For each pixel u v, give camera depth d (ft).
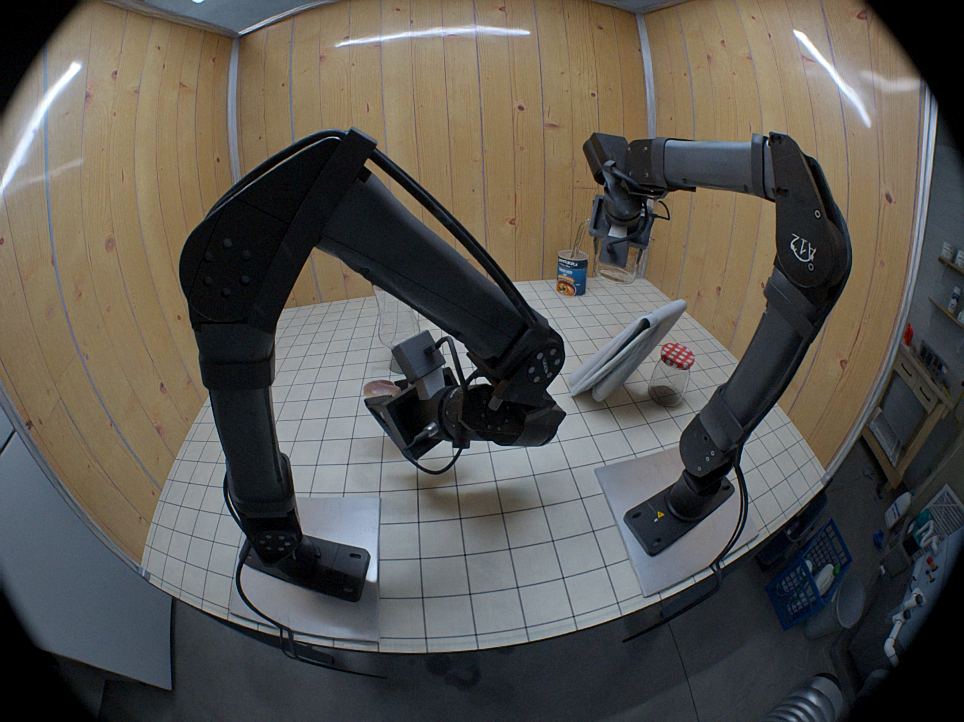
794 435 1.432
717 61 1.274
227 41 1.335
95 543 1.156
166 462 1.430
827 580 1.244
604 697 1.868
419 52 2.077
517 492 1.473
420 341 1.198
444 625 0.960
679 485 1.178
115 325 1.072
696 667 1.781
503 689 2.192
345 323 2.890
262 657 2.125
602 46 2.080
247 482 0.747
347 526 1.300
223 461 1.584
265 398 0.702
